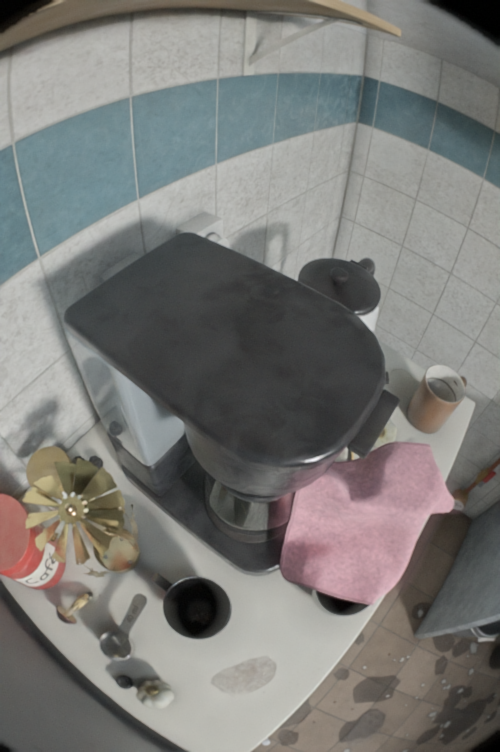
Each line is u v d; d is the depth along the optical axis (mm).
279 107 544
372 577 425
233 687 401
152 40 285
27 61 192
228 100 452
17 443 492
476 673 970
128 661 413
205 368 287
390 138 758
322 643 441
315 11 250
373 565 435
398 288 1053
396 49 537
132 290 336
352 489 422
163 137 416
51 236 377
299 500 438
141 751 272
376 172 855
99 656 412
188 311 321
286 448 251
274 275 353
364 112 746
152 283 342
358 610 408
